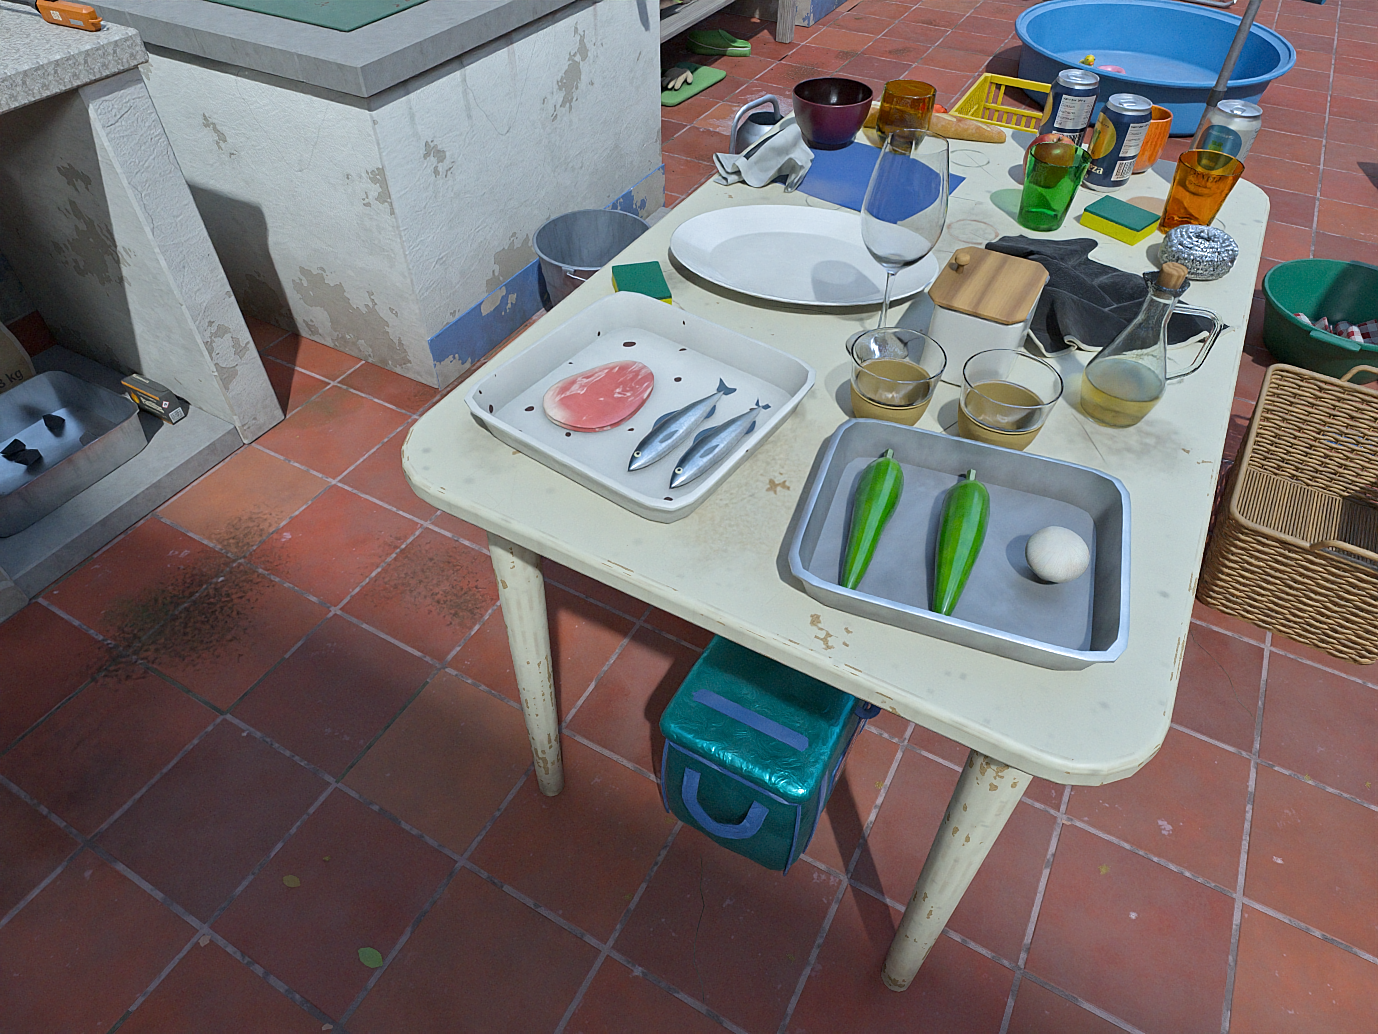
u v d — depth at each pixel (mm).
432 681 1483
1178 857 1278
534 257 2185
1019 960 1180
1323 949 1191
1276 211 2686
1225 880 1255
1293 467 1811
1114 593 680
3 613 1555
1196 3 4152
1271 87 3404
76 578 1638
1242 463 1522
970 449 795
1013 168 1281
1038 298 892
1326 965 1176
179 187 1560
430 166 1764
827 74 3478
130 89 1430
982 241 1130
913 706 652
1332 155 2971
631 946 1189
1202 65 3478
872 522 725
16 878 1249
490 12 1738
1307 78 3474
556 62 1992
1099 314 967
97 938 1192
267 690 1469
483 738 1408
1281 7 4115
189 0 1758
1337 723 1436
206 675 1489
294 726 1422
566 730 1421
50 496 1655
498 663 1509
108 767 1370
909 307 1020
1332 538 1711
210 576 1642
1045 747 622
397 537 1715
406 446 845
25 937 1193
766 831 1148
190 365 1789
